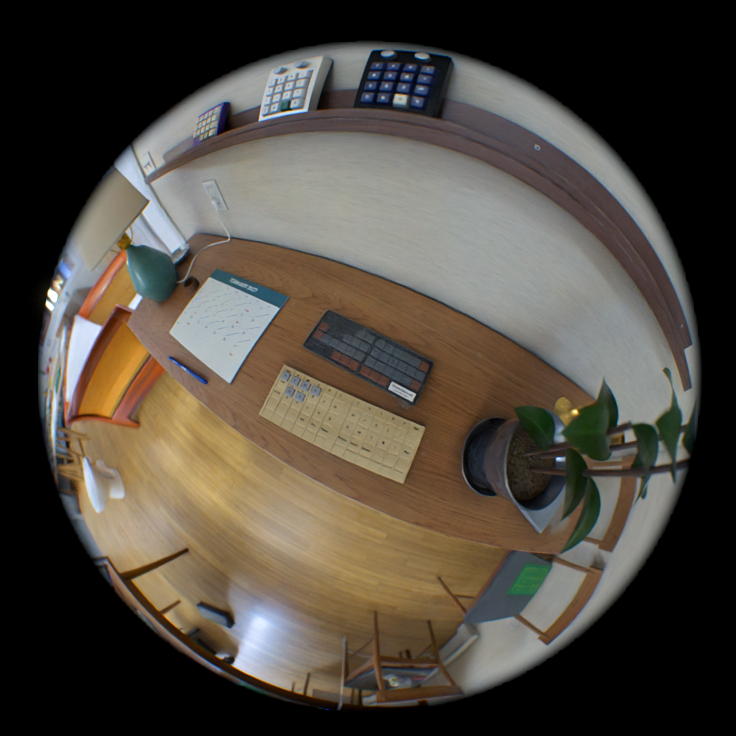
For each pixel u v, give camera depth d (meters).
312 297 0.446
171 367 0.387
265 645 0.584
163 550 0.762
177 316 0.430
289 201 0.348
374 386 0.392
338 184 0.282
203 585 0.731
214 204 0.388
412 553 0.940
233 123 0.143
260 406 0.373
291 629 0.698
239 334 0.410
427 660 0.394
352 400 0.376
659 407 0.200
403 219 0.310
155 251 0.334
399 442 0.360
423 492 0.339
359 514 1.007
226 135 0.125
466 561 0.913
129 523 0.753
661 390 0.174
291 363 0.400
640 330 0.169
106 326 0.459
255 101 0.107
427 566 0.911
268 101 0.095
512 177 0.157
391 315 0.438
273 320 0.427
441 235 0.307
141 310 0.439
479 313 0.430
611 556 0.250
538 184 0.102
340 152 0.218
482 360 0.416
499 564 0.603
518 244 0.243
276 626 0.694
